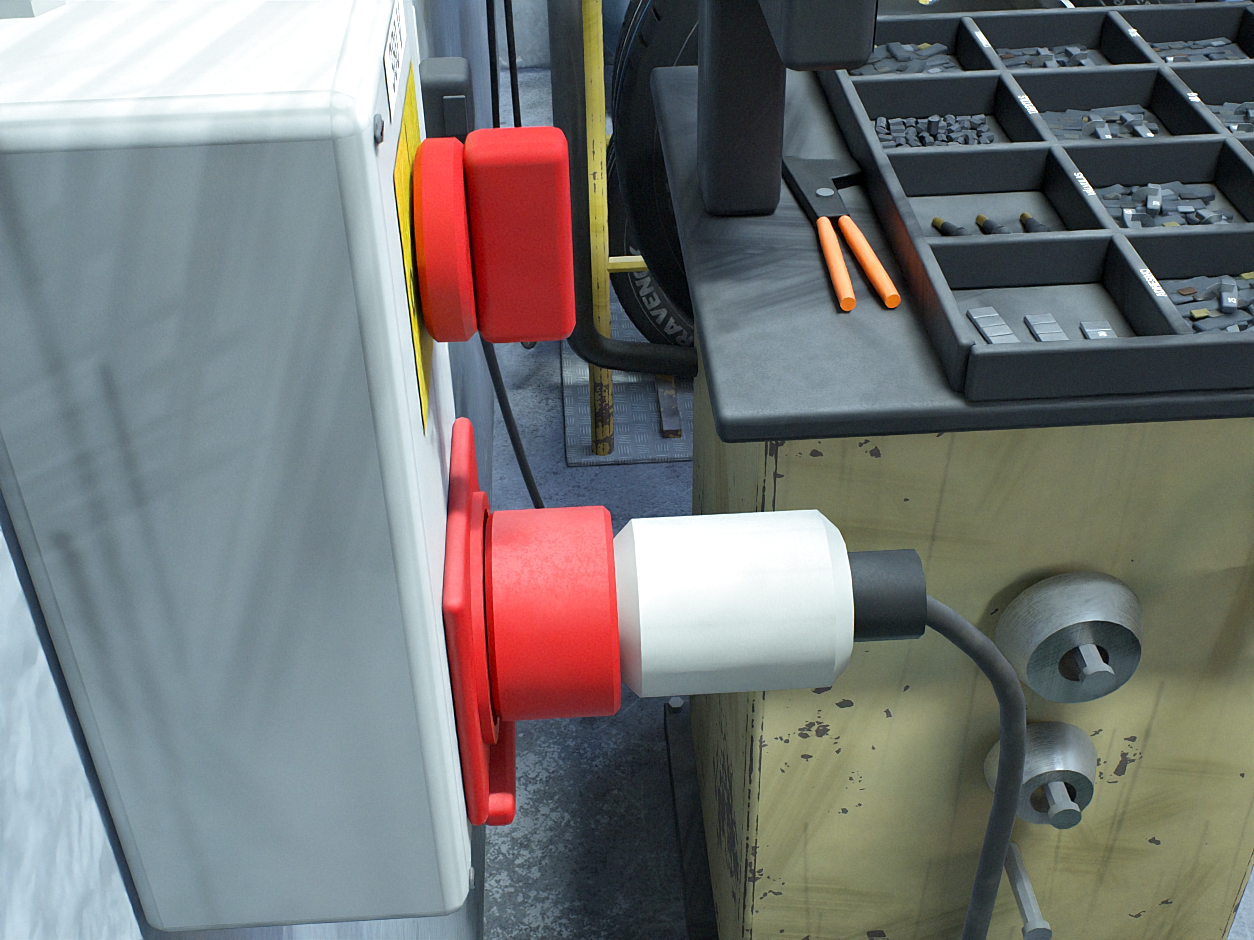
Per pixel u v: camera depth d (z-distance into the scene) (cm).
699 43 114.2
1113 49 139.6
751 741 123.6
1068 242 105.2
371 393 30.6
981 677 120.1
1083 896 138.0
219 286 28.9
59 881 34.6
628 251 234.9
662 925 168.9
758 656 40.4
